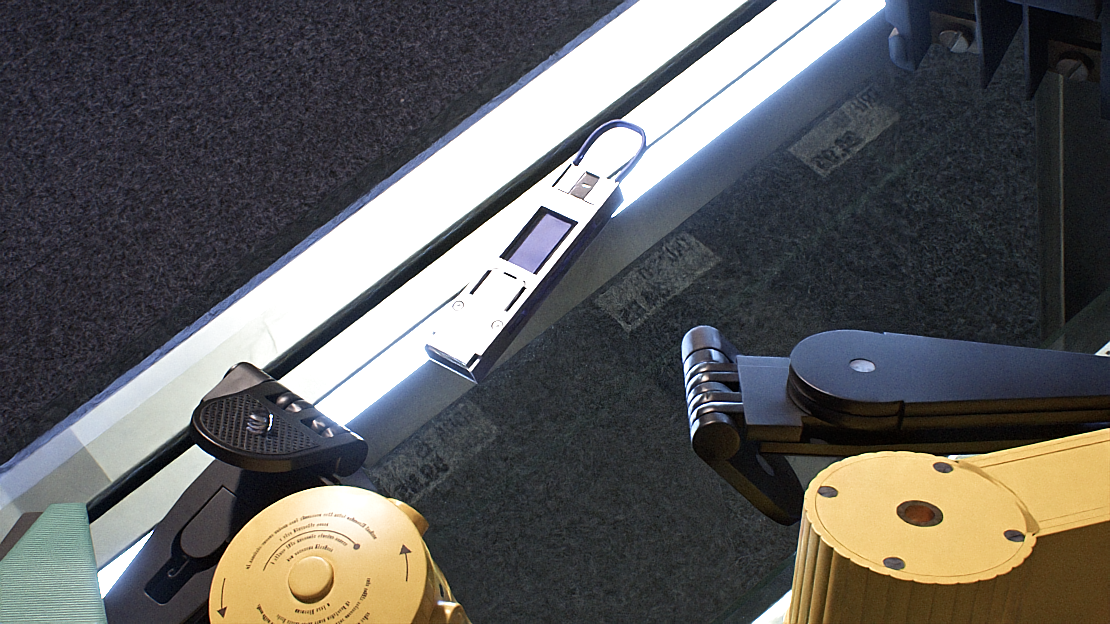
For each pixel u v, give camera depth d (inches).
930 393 17.12
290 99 77.35
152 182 76.50
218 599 16.68
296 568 16.48
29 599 4.03
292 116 76.77
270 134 76.48
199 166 76.39
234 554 16.90
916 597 14.66
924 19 20.99
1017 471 16.03
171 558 19.13
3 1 85.10
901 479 15.84
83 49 82.02
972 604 14.74
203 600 18.74
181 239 74.36
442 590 17.00
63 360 72.24
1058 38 20.20
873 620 14.90
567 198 21.00
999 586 14.77
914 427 17.11
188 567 19.43
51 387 71.62
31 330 73.49
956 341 18.00
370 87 76.67
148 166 77.07
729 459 17.45
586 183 21.10
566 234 20.81
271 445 18.70
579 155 21.30
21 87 81.56
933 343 17.95
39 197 77.52
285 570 16.56
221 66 79.40
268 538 16.85
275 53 79.09
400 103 75.77
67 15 83.54
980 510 15.48
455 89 75.51
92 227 75.86
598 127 21.45
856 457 16.12
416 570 16.39
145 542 19.30
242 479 19.46
